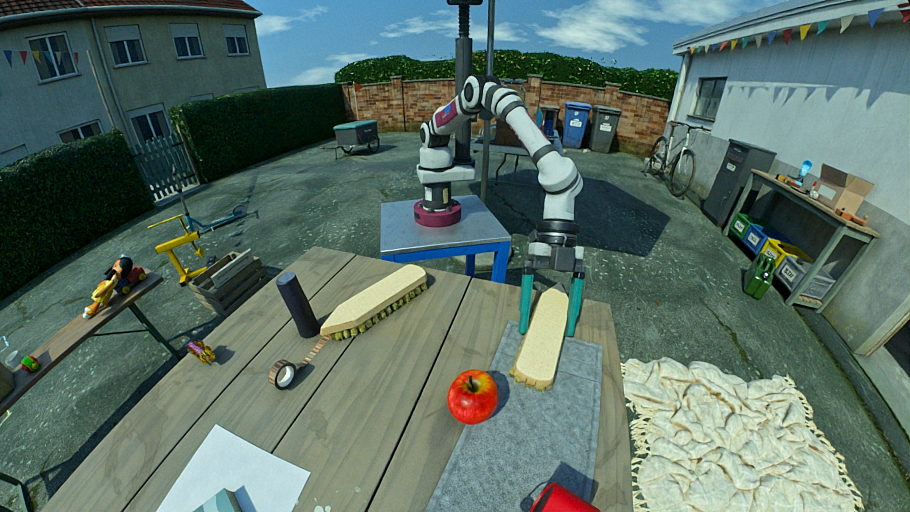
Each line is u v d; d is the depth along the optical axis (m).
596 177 3.793
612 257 1.977
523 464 0.280
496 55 5.934
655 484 0.739
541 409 0.336
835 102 1.101
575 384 0.363
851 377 0.857
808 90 1.360
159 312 1.485
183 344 1.279
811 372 0.959
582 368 0.384
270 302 0.517
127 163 2.860
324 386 0.370
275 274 1.841
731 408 0.902
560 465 0.275
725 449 0.748
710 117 3.202
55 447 0.640
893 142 0.675
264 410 0.331
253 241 2.270
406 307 0.507
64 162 2.000
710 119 3.077
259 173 4.473
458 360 0.411
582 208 2.758
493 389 0.307
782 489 0.576
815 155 1.401
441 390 0.370
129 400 0.944
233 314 0.485
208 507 0.206
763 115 2.027
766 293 1.561
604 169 4.250
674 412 0.944
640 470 0.796
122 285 0.917
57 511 0.145
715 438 0.811
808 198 1.264
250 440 0.294
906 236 0.651
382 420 0.332
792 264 1.423
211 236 2.413
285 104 5.541
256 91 4.786
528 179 3.541
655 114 5.101
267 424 0.315
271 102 5.174
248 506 0.229
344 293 0.541
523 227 2.367
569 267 0.375
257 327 0.460
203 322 1.431
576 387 0.359
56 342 0.654
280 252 2.091
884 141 0.742
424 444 0.308
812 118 1.376
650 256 1.993
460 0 0.547
